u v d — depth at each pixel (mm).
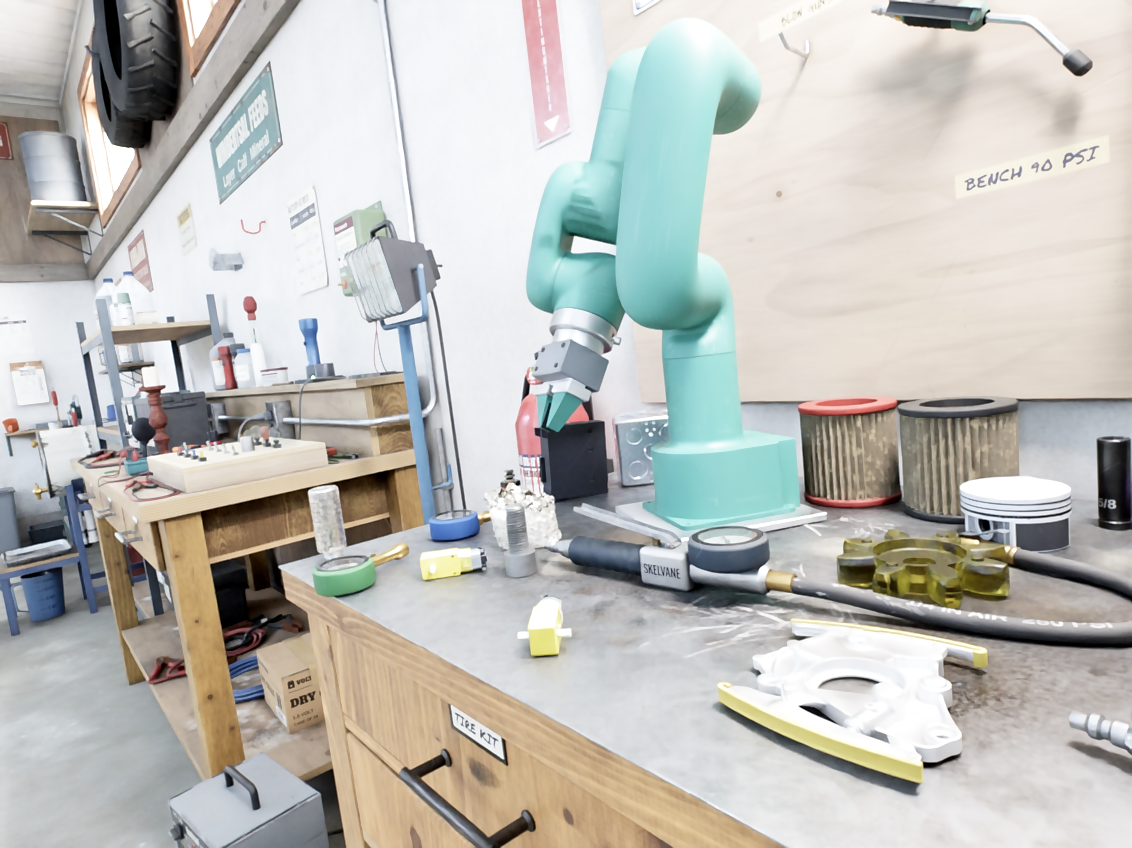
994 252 716
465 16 1372
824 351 881
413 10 1511
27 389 5789
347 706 744
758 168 910
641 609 544
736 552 518
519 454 1224
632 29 1033
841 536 662
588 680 440
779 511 728
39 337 5875
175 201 3405
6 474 5759
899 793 304
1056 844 267
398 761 661
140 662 2330
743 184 932
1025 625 420
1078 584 494
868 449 742
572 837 442
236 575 2575
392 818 694
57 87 5636
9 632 3496
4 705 2641
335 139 1913
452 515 855
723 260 977
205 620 1436
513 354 1433
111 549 2637
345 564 702
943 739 322
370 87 1714
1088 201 650
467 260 1507
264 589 2982
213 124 2738
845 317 852
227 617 2568
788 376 927
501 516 722
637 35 1027
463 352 1580
